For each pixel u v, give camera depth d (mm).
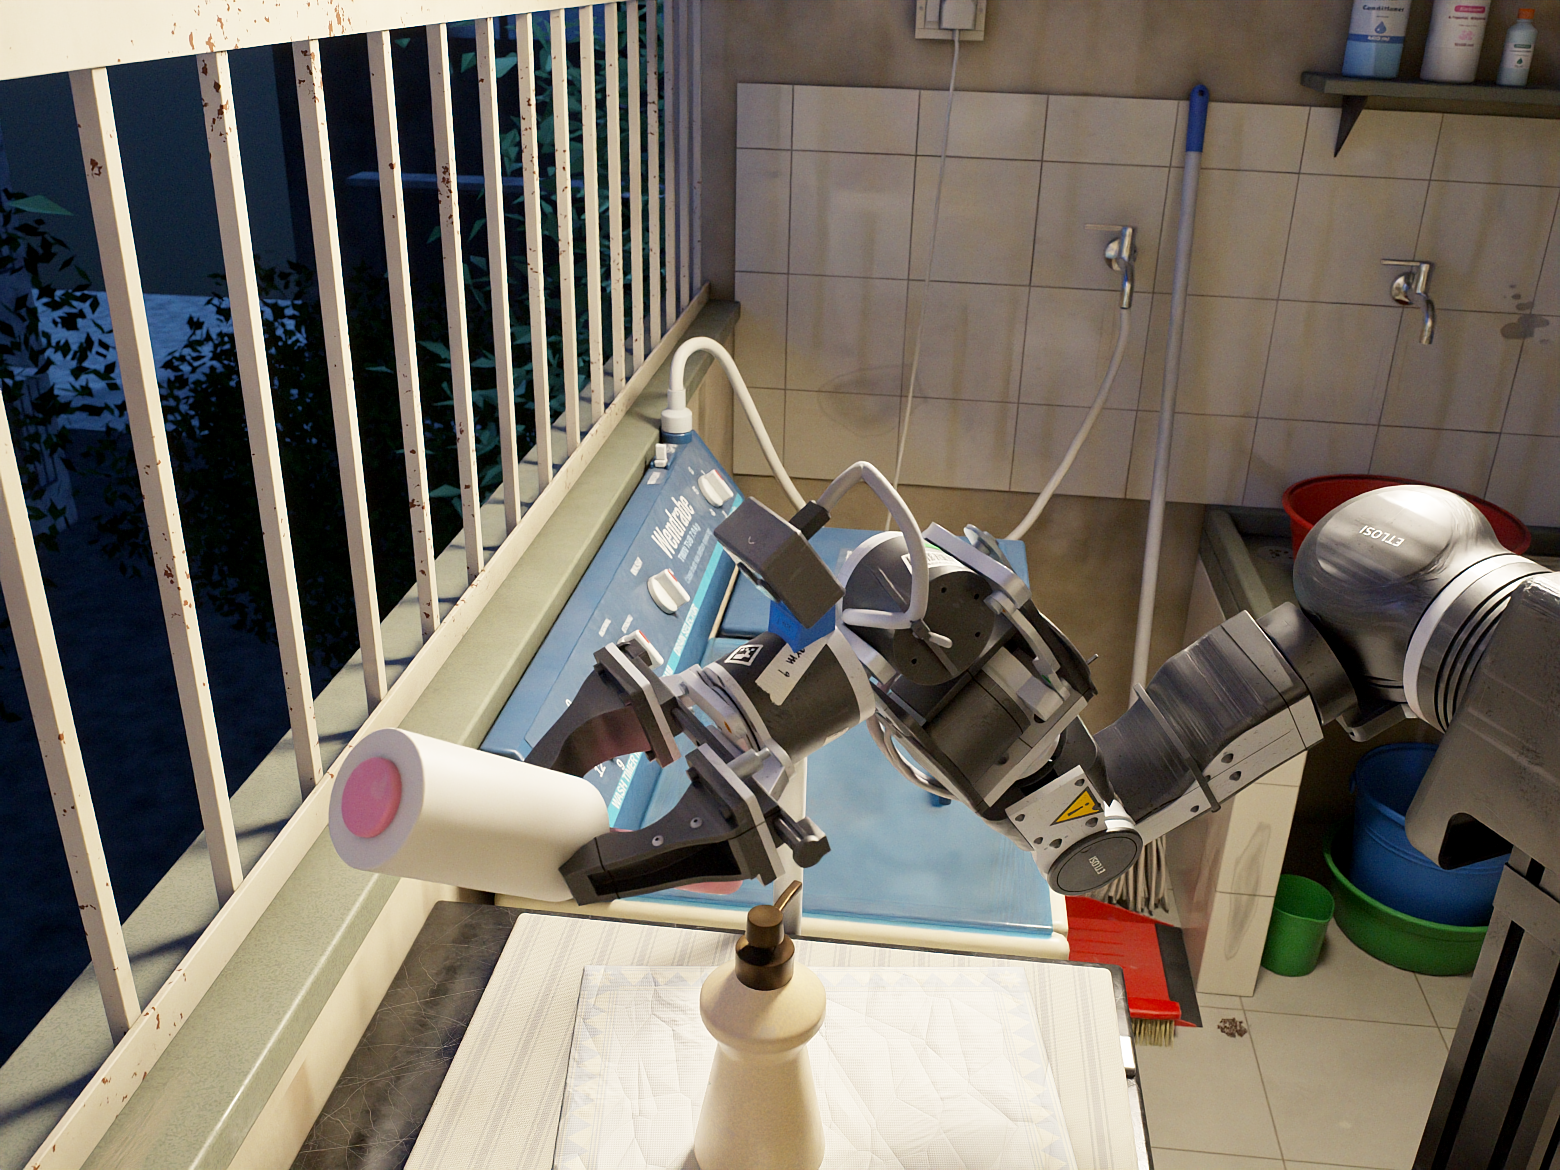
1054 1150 785
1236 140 2108
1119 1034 878
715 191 2243
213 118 722
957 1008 892
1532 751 610
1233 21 2046
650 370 1866
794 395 2364
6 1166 645
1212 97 2094
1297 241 2160
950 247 2228
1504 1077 685
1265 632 743
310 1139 795
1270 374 2253
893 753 692
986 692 648
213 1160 667
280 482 818
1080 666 663
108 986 680
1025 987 911
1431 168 2091
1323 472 2311
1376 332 2204
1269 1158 1864
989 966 932
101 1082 660
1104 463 2350
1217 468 2330
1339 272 2172
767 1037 693
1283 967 2198
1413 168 2094
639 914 1079
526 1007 884
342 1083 836
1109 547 2421
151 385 672
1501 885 671
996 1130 798
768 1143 726
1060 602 2476
